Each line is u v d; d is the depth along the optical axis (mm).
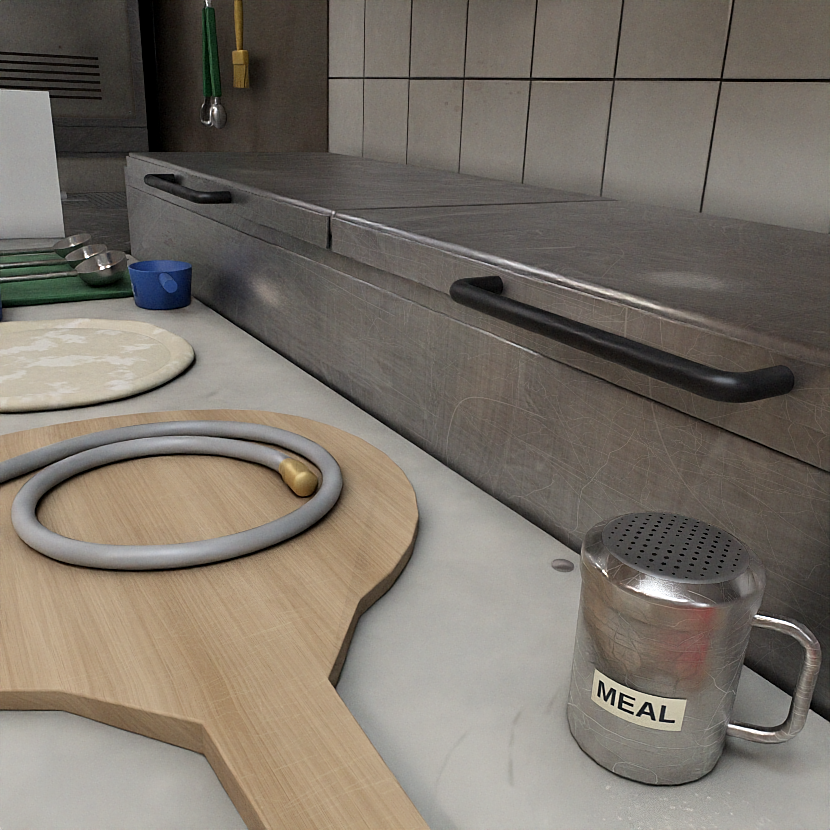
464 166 1250
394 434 713
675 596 319
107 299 1124
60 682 382
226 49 1971
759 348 394
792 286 504
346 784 324
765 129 819
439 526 562
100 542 498
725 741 381
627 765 352
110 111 2300
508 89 1137
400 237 663
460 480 631
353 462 623
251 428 649
